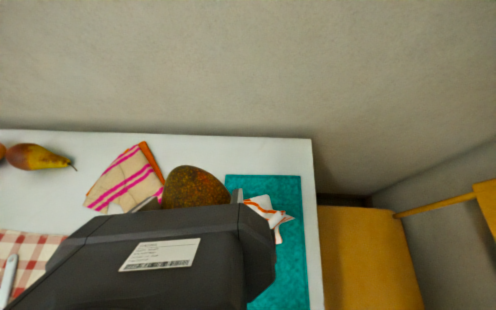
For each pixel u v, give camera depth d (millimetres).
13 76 400
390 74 357
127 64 361
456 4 254
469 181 603
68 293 71
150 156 506
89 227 108
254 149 523
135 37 312
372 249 685
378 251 682
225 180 487
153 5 269
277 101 436
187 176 179
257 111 471
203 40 312
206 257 84
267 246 104
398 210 901
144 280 75
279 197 470
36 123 561
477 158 583
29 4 274
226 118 502
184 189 171
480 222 569
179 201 167
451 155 637
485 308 550
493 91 384
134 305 60
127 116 512
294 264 415
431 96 403
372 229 710
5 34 317
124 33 307
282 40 307
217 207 118
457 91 388
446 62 331
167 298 66
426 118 469
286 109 460
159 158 515
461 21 272
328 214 731
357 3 257
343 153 656
